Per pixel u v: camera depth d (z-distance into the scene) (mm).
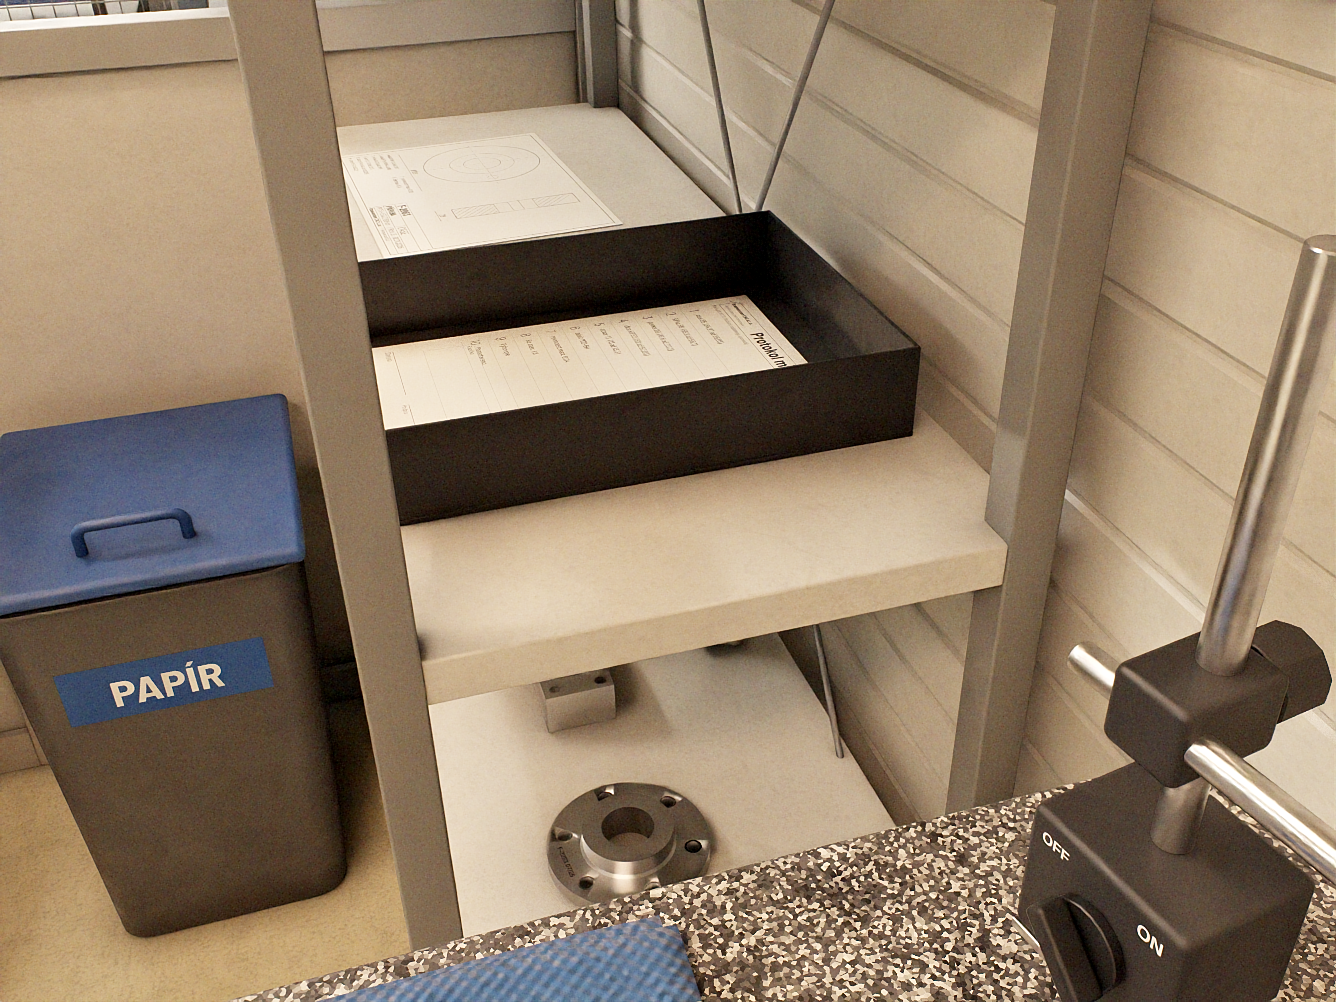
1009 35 705
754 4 1057
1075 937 372
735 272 992
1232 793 314
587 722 1112
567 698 1091
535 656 643
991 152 743
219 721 1377
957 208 791
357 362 533
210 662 1332
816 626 1074
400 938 1514
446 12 1427
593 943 402
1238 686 327
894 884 429
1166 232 606
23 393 1519
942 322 836
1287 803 304
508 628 646
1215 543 611
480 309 945
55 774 1371
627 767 1068
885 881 430
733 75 1134
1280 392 290
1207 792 355
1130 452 663
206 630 1309
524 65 1494
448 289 930
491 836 1007
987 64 731
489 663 637
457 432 707
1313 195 517
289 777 1449
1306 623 562
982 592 739
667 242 962
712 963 404
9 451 1454
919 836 446
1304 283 277
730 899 424
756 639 1208
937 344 848
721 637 673
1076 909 372
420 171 1262
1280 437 294
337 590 1783
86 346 1512
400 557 588
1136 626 685
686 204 1172
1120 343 655
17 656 1264
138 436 1478
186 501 1357
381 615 601
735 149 1162
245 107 1429
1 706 1723
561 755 1082
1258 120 538
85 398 1543
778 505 739
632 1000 384
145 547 1285
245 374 1585
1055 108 588
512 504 742
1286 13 515
